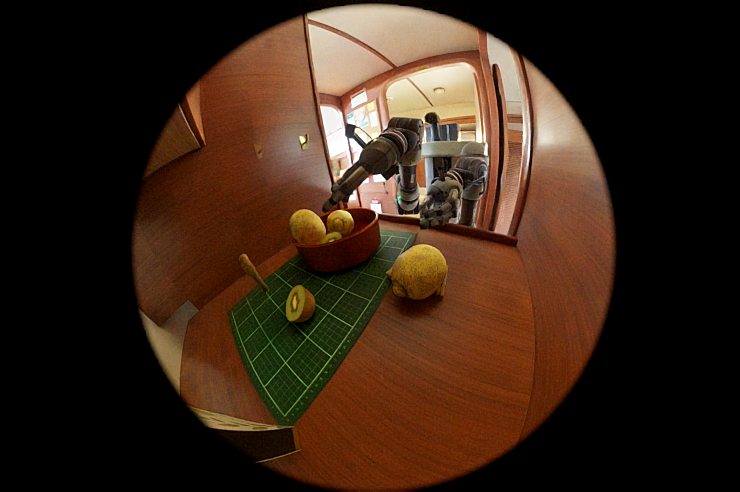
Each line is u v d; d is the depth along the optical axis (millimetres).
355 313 187
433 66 427
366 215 386
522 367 67
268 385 94
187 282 167
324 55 339
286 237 424
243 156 236
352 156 1401
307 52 169
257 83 147
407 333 152
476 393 71
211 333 143
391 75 626
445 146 535
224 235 255
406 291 166
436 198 294
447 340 132
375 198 1547
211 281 233
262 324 175
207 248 217
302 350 142
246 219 301
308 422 66
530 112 89
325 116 1434
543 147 94
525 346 84
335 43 252
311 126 358
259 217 333
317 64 411
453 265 237
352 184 202
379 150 180
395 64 516
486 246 262
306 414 74
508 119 776
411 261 167
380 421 71
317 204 490
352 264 266
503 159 575
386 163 194
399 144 197
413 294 163
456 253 263
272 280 278
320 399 91
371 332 161
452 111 1229
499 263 210
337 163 3924
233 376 90
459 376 93
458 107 1115
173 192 102
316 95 301
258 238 345
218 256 248
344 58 410
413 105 1320
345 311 192
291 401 83
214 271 240
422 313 172
